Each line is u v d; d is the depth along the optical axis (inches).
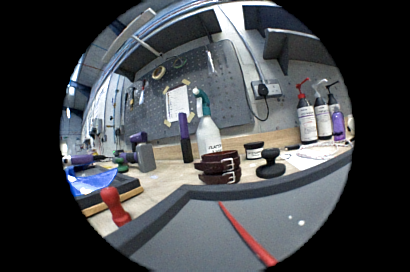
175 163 18.78
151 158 14.87
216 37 20.22
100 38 34.81
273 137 16.49
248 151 13.47
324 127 9.81
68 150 88.63
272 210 2.67
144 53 21.98
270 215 2.46
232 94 19.09
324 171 2.65
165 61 25.14
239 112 18.83
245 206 3.53
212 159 7.64
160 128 24.32
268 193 3.75
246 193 4.08
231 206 3.78
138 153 13.25
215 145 11.97
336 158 2.53
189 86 21.79
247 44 17.07
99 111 46.62
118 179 7.23
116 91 33.05
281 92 15.31
